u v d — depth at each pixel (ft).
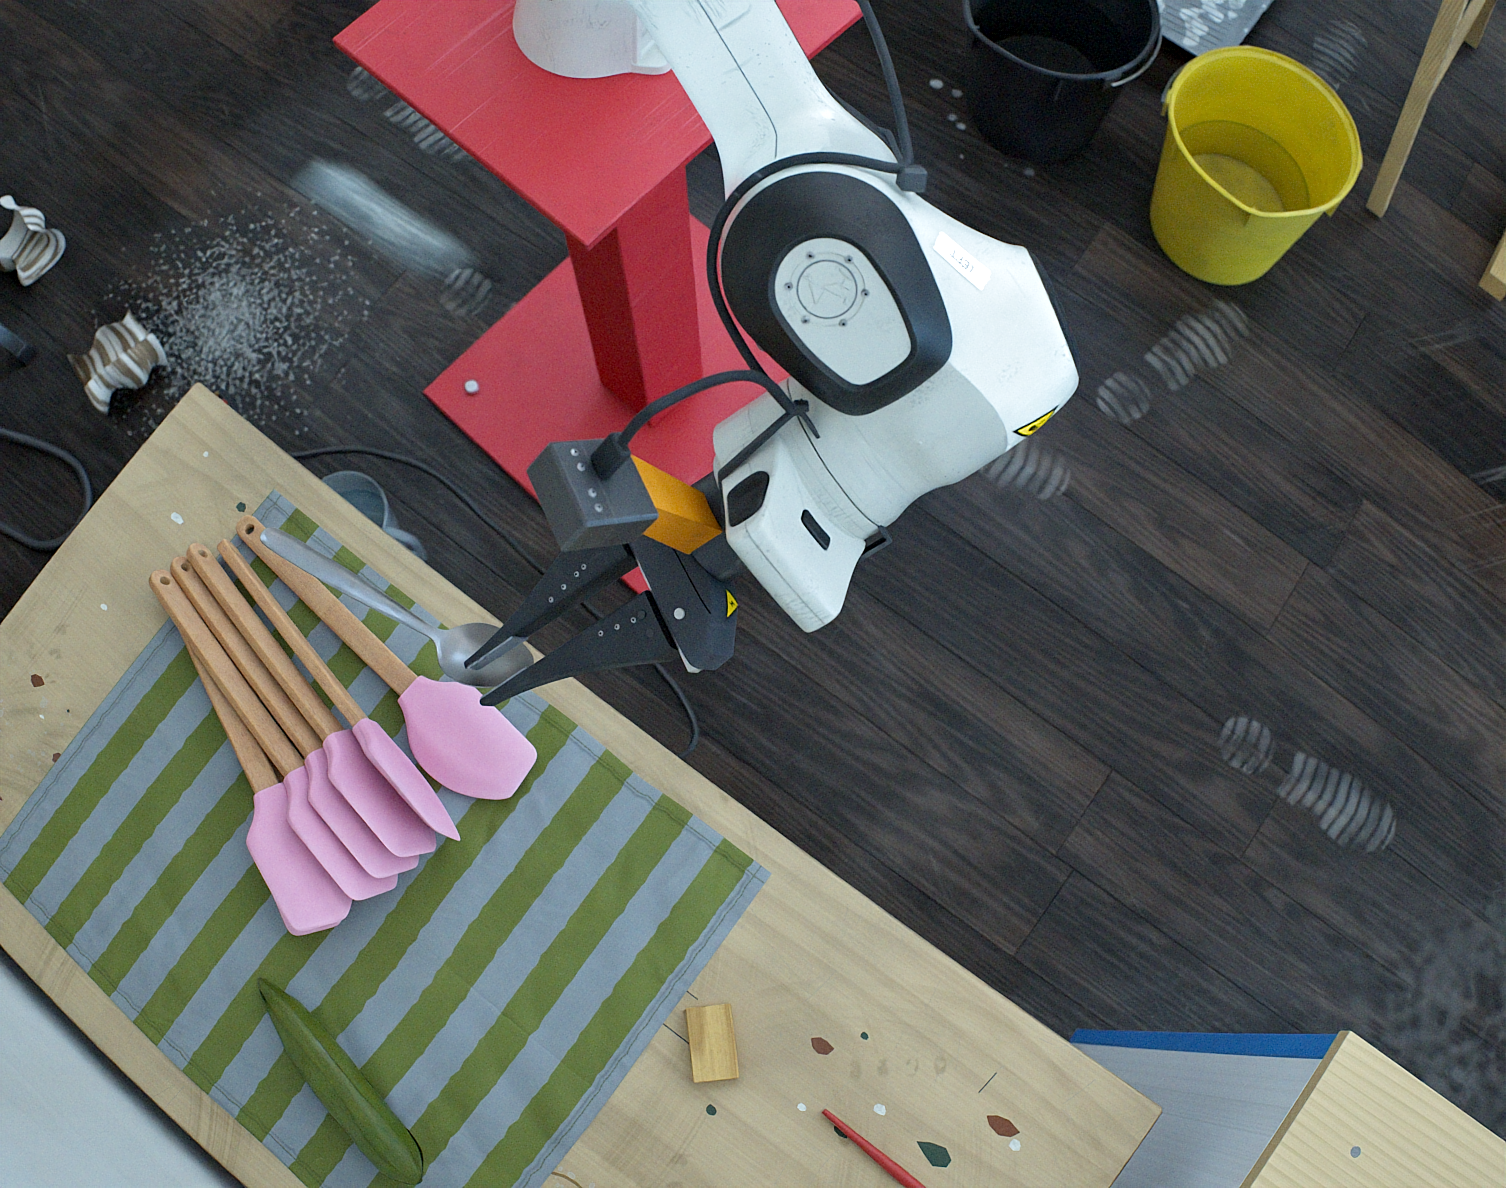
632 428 1.904
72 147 6.721
